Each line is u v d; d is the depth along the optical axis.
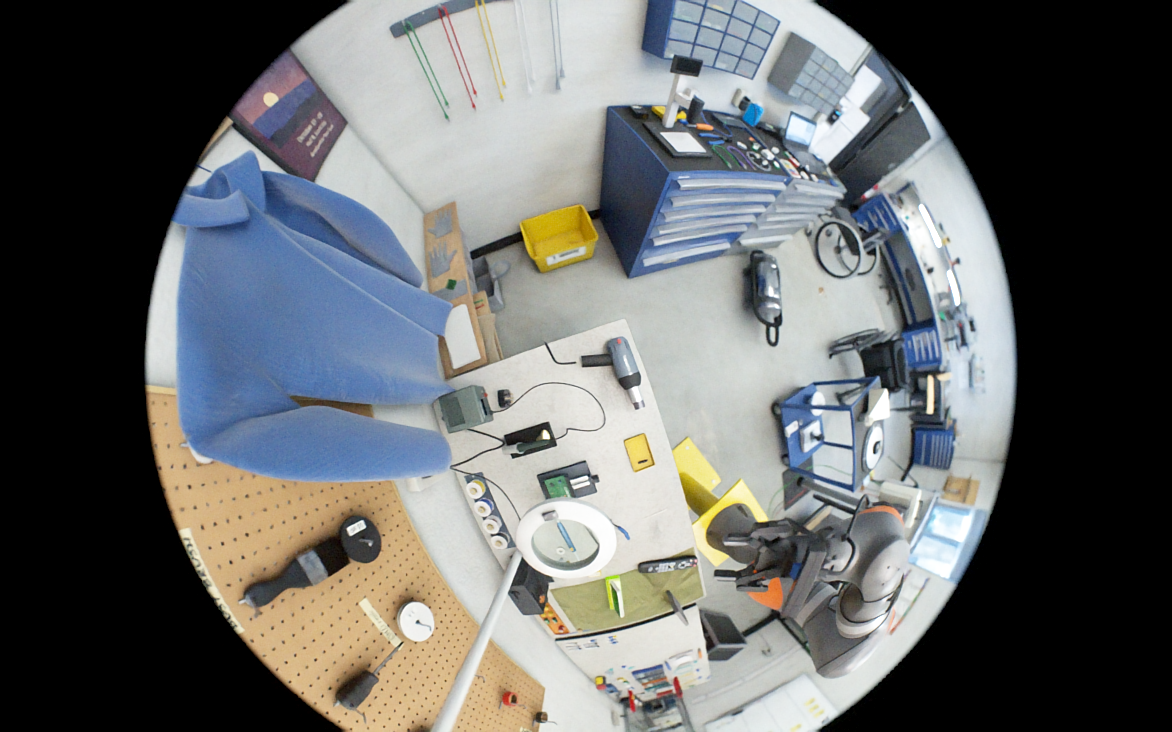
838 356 1.483
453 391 0.669
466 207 1.092
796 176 0.657
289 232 0.182
